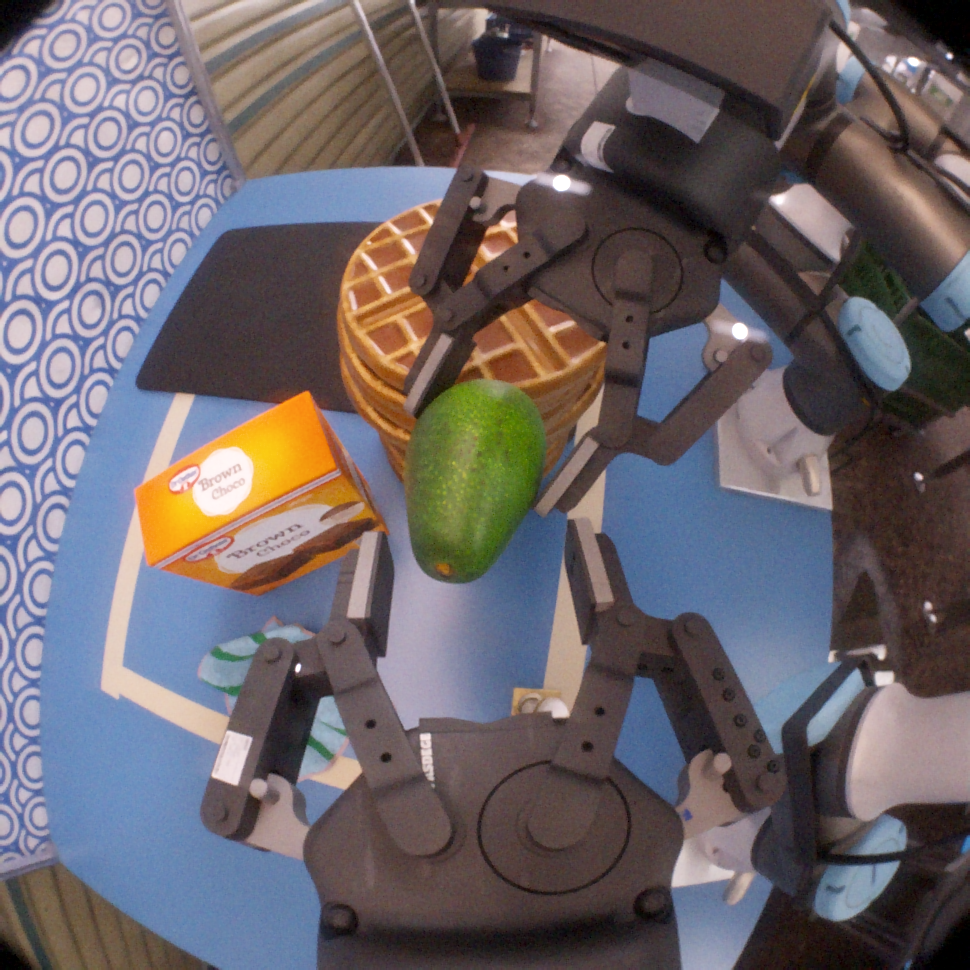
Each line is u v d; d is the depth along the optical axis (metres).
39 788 0.302
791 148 0.139
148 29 0.217
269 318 0.514
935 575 1.098
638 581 0.419
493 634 0.406
